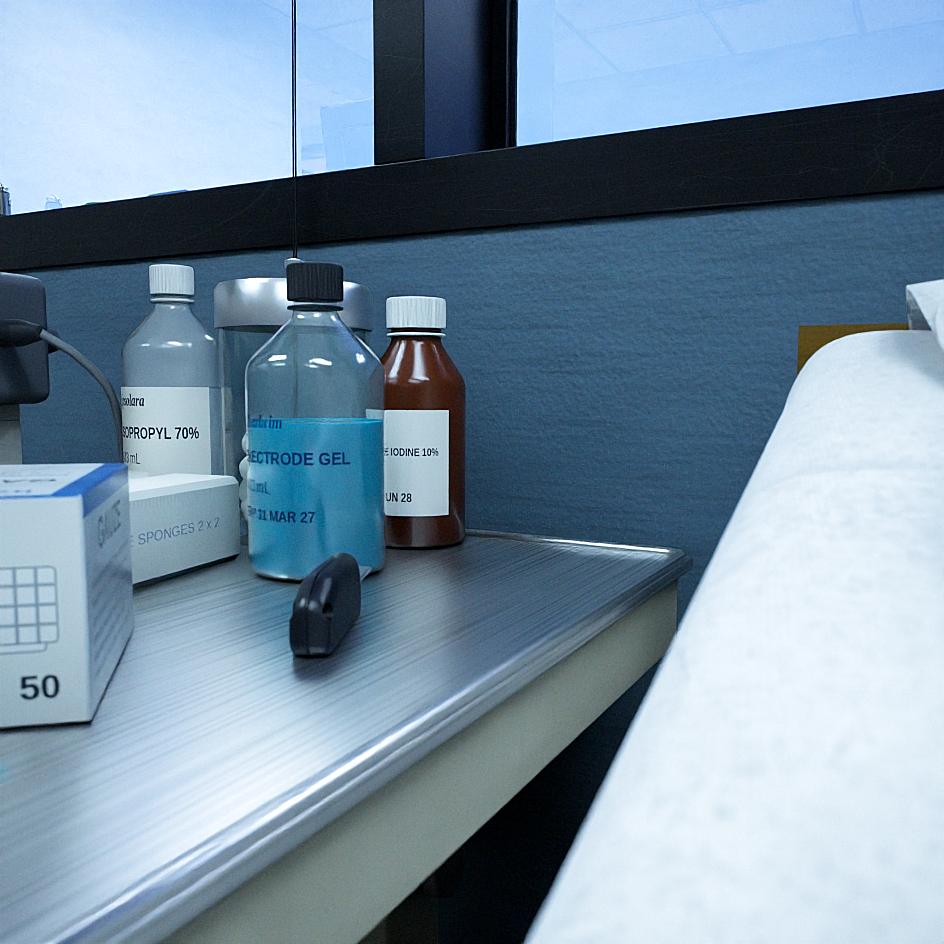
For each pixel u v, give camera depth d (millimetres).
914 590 174
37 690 278
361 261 764
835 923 103
